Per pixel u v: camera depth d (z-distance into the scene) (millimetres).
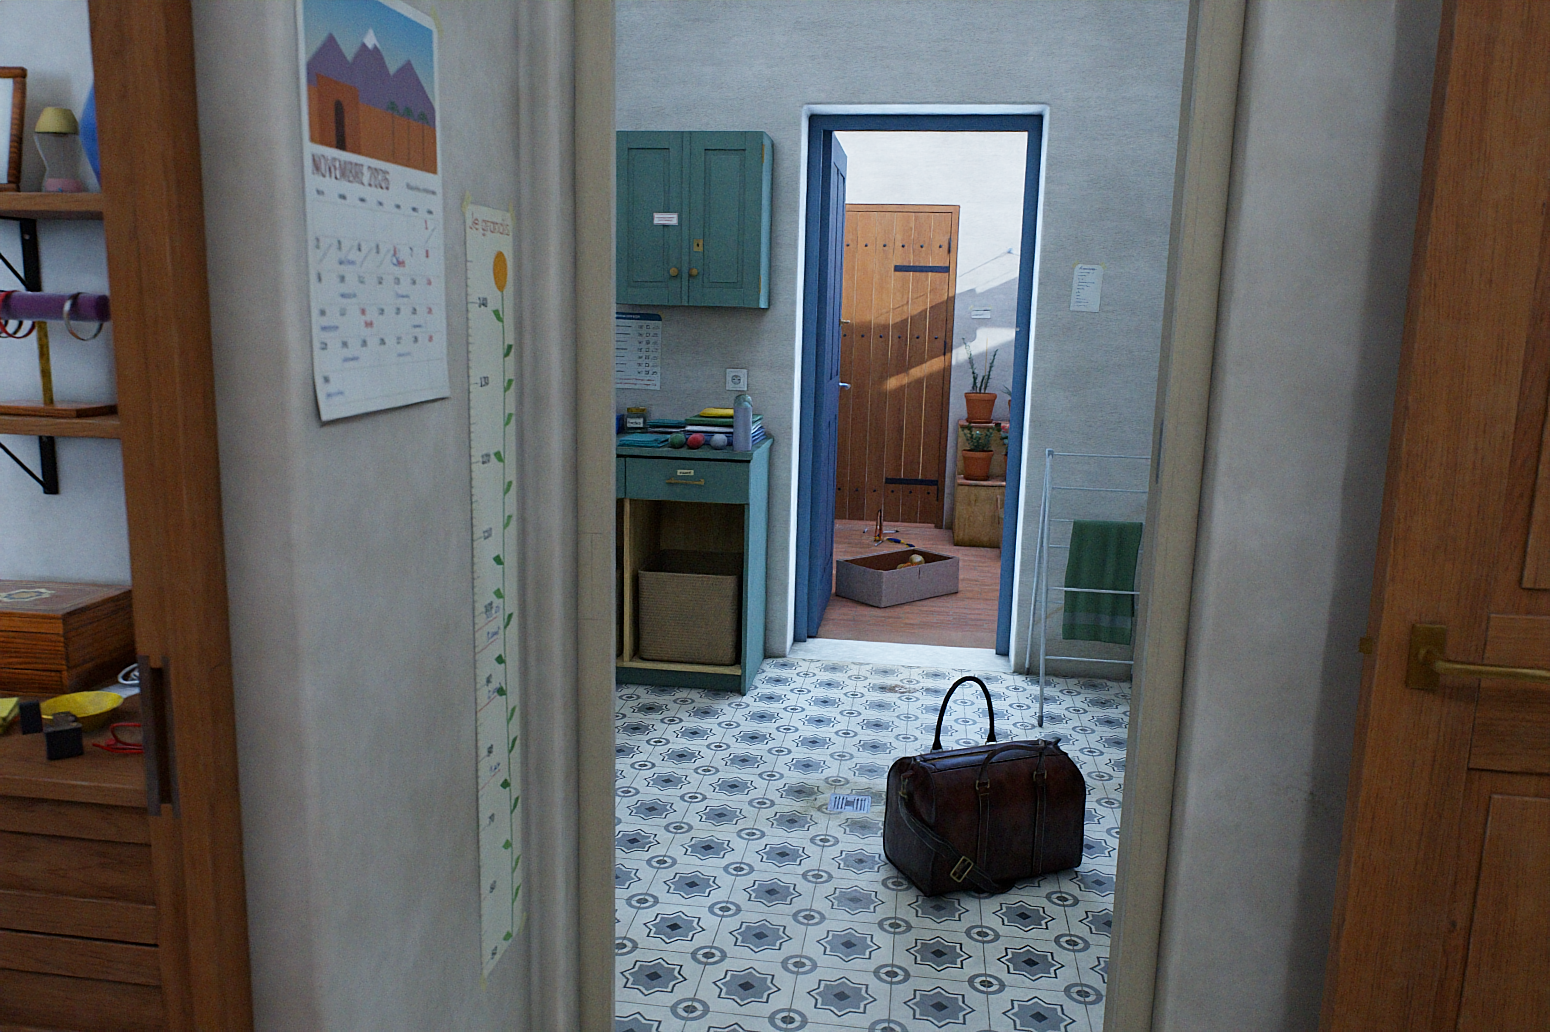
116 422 1559
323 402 1082
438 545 1366
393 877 1290
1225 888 1614
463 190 1388
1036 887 2856
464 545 1444
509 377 1568
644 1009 2325
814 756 3657
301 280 1042
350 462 1148
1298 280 1463
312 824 1122
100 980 1386
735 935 2606
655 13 4319
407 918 1331
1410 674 1281
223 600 1083
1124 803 1806
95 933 1367
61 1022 1405
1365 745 1309
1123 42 4104
